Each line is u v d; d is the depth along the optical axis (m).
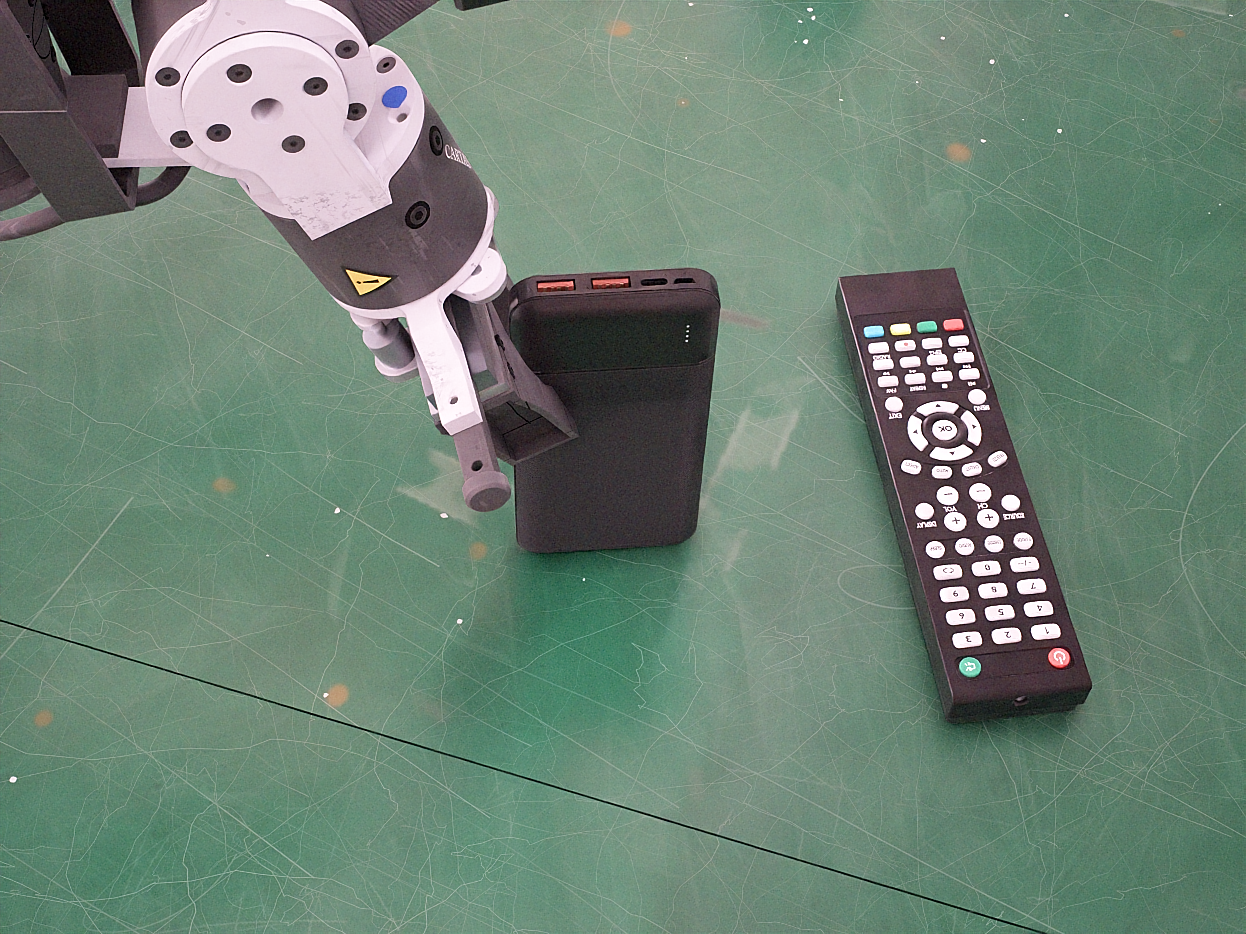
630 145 0.821
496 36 0.862
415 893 0.607
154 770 0.631
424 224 0.505
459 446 0.511
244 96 0.442
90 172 0.466
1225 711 0.657
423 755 0.637
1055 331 0.762
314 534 0.691
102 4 0.490
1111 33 0.876
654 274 0.581
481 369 0.525
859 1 0.884
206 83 0.436
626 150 0.819
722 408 0.733
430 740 0.641
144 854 0.613
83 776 0.629
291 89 0.444
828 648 0.668
